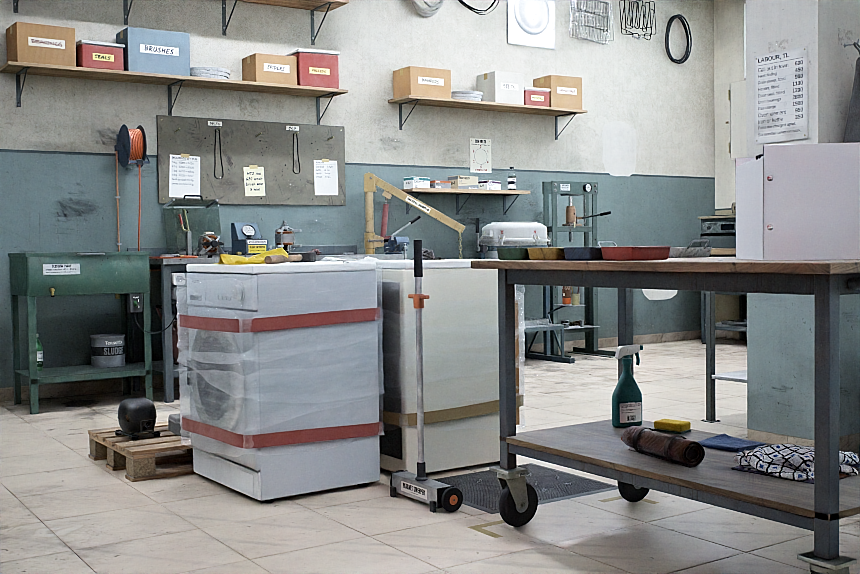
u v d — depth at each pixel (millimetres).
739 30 9360
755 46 4348
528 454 3115
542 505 3514
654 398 5924
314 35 7260
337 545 3073
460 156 8001
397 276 3910
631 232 9061
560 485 3787
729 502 2468
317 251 6802
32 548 3079
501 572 2796
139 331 6607
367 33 7507
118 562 2931
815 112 4112
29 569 2874
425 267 3927
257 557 2963
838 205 2453
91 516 3446
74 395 6381
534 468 4079
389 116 7629
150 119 6615
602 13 8808
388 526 3276
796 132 4184
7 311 6151
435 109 7859
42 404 6016
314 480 3672
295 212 7213
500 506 3209
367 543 3089
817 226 2460
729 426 4980
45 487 3882
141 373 5983
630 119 9024
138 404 4207
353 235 7480
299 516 3414
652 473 2674
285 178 7146
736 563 2842
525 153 8366
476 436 4089
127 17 6477
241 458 3631
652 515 3362
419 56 7766
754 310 4398
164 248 6655
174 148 6693
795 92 4182
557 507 3484
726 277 2454
